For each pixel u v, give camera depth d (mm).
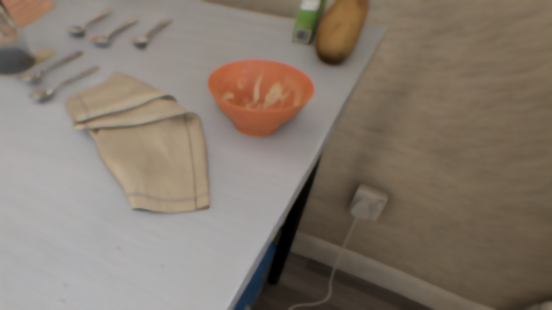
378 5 637
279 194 370
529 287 919
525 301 956
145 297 310
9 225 359
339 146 869
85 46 569
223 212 359
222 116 444
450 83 666
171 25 601
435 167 780
